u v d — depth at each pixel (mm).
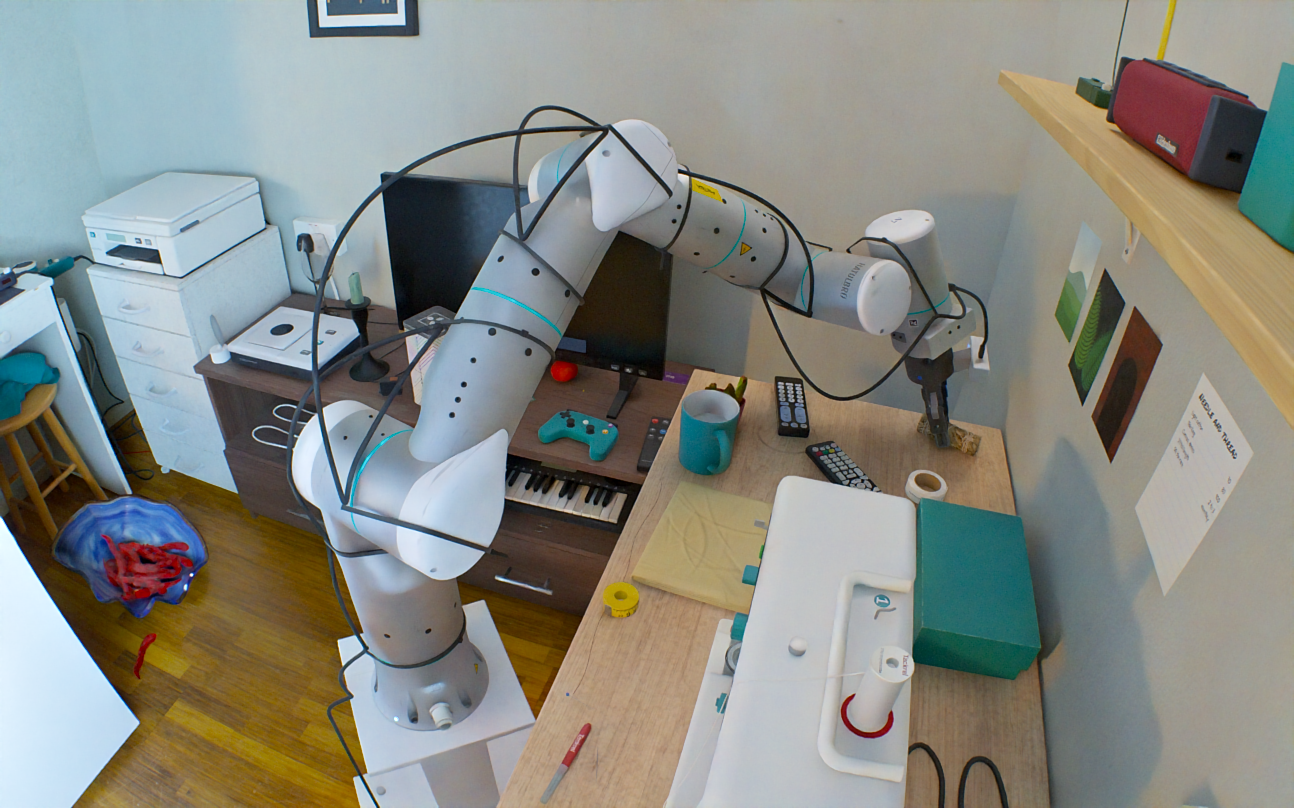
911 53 1231
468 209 1429
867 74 1277
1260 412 446
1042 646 786
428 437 649
